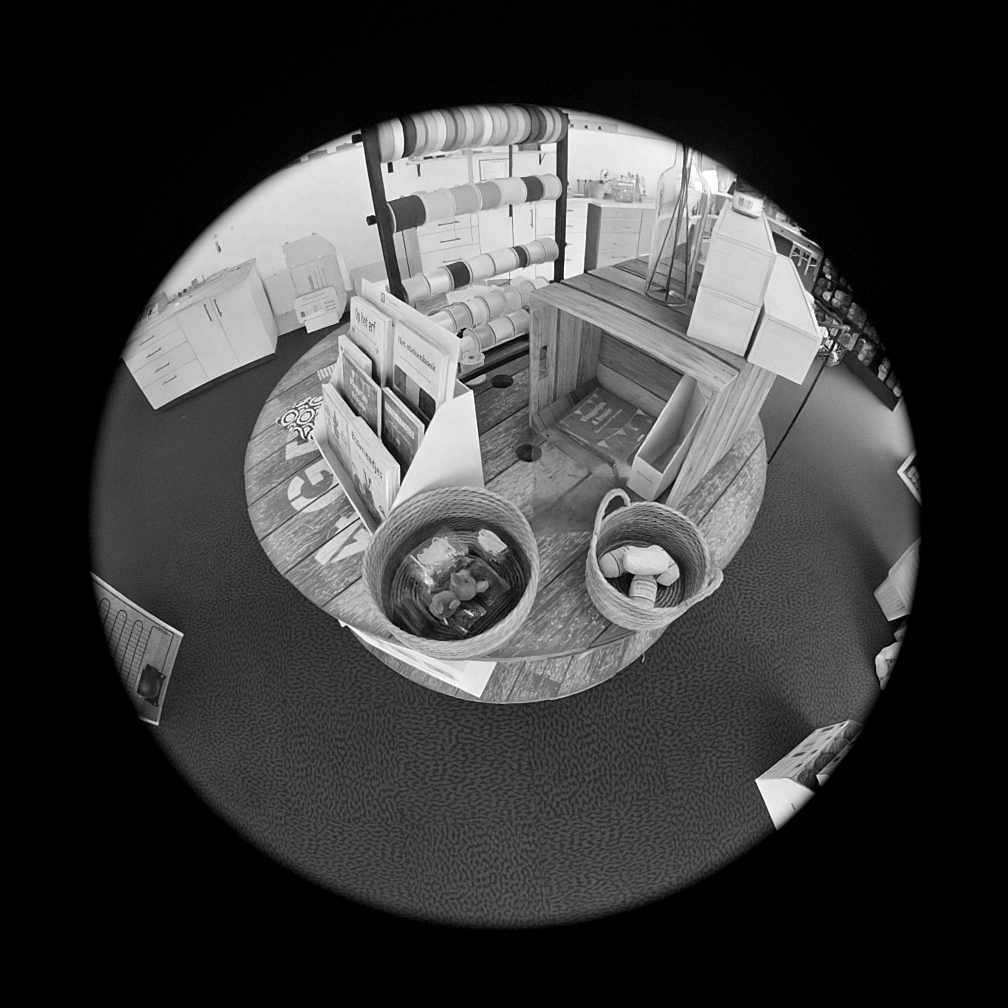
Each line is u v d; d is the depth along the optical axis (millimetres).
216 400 2673
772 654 1466
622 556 860
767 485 1986
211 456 2295
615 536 947
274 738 1342
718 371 645
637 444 1058
